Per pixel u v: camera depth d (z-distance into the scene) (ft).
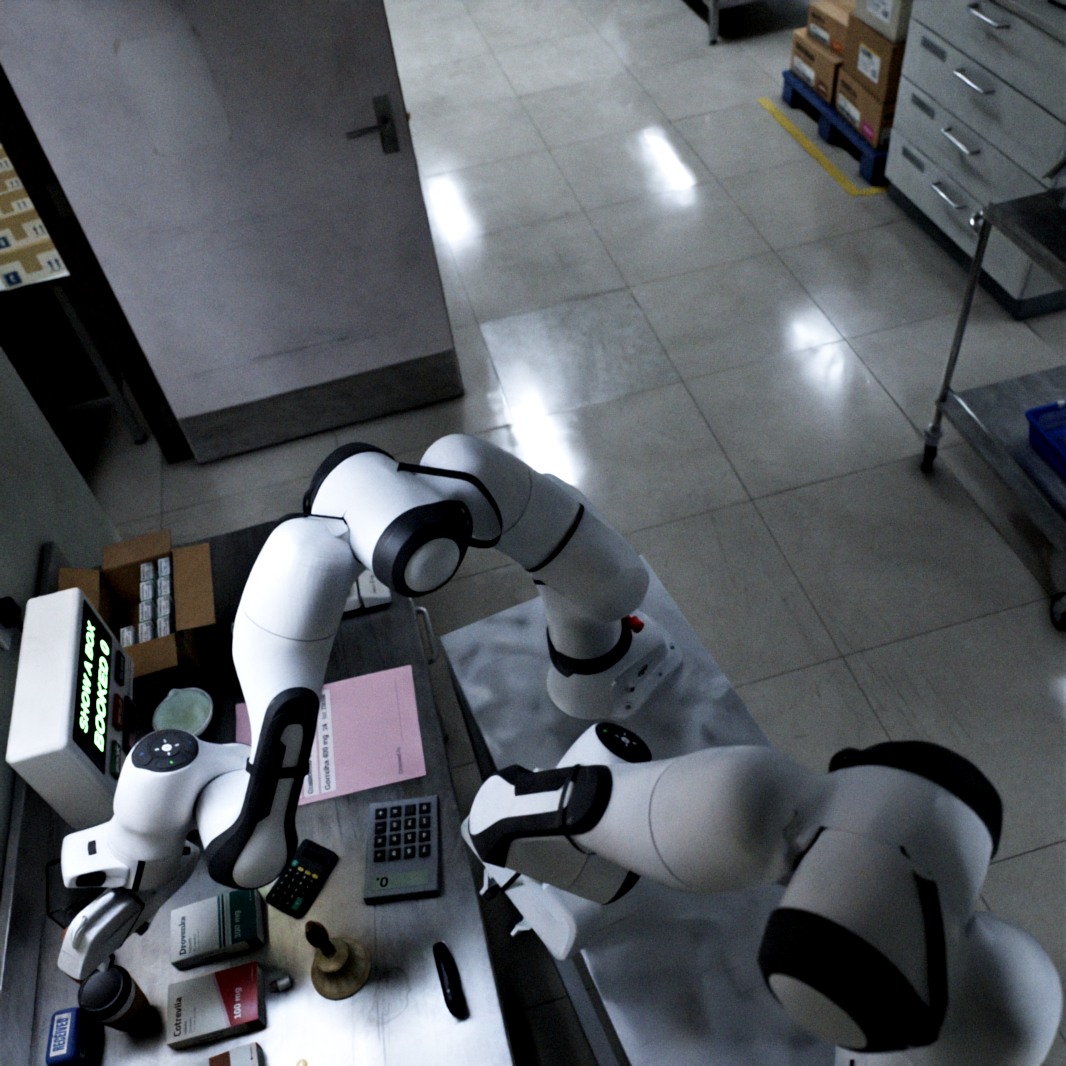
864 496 9.697
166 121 8.433
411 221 9.683
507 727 5.081
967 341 11.092
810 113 15.035
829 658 8.492
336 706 5.323
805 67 14.611
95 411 11.930
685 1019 4.063
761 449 10.287
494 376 11.569
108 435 11.594
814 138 14.512
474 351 11.932
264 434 10.983
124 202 8.811
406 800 4.870
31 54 7.816
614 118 15.604
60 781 3.964
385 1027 4.205
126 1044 4.271
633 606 4.175
